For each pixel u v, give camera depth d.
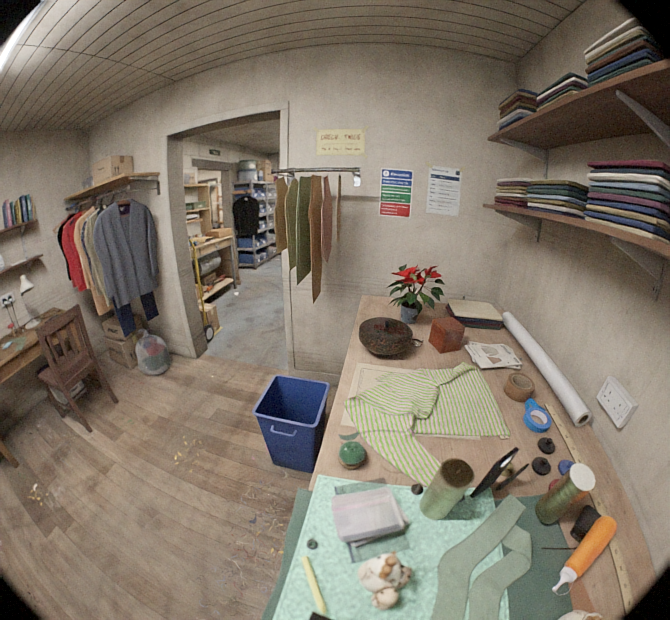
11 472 0.723
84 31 0.378
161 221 1.843
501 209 0.937
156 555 0.766
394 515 0.401
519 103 0.683
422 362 0.940
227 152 4.217
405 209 1.482
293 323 1.976
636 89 0.155
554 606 0.156
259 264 5.395
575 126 0.489
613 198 0.342
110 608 0.392
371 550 0.362
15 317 1.212
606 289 0.576
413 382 0.825
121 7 0.366
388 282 1.698
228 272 4.293
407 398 0.745
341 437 0.633
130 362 2.105
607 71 0.208
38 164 1.151
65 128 1.281
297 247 1.326
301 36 0.992
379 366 0.920
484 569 0.286
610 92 0.228
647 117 0.190
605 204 0.376
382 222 1.547
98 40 0.500
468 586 0.260
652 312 0.365
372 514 0.406
